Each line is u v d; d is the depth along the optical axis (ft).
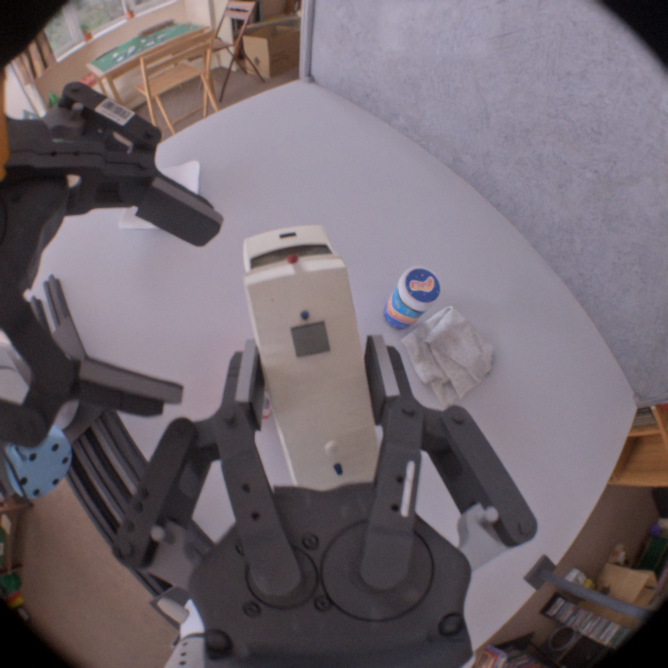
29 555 2.332
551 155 1.173
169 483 0.256
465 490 0.296
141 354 1.293
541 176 1.324
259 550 0.199
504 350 1.473
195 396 1.268
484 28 0.841
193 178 1.539
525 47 0.780
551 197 1.362
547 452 1.326
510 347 1.482
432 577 0.199
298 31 5.239
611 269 1.269
